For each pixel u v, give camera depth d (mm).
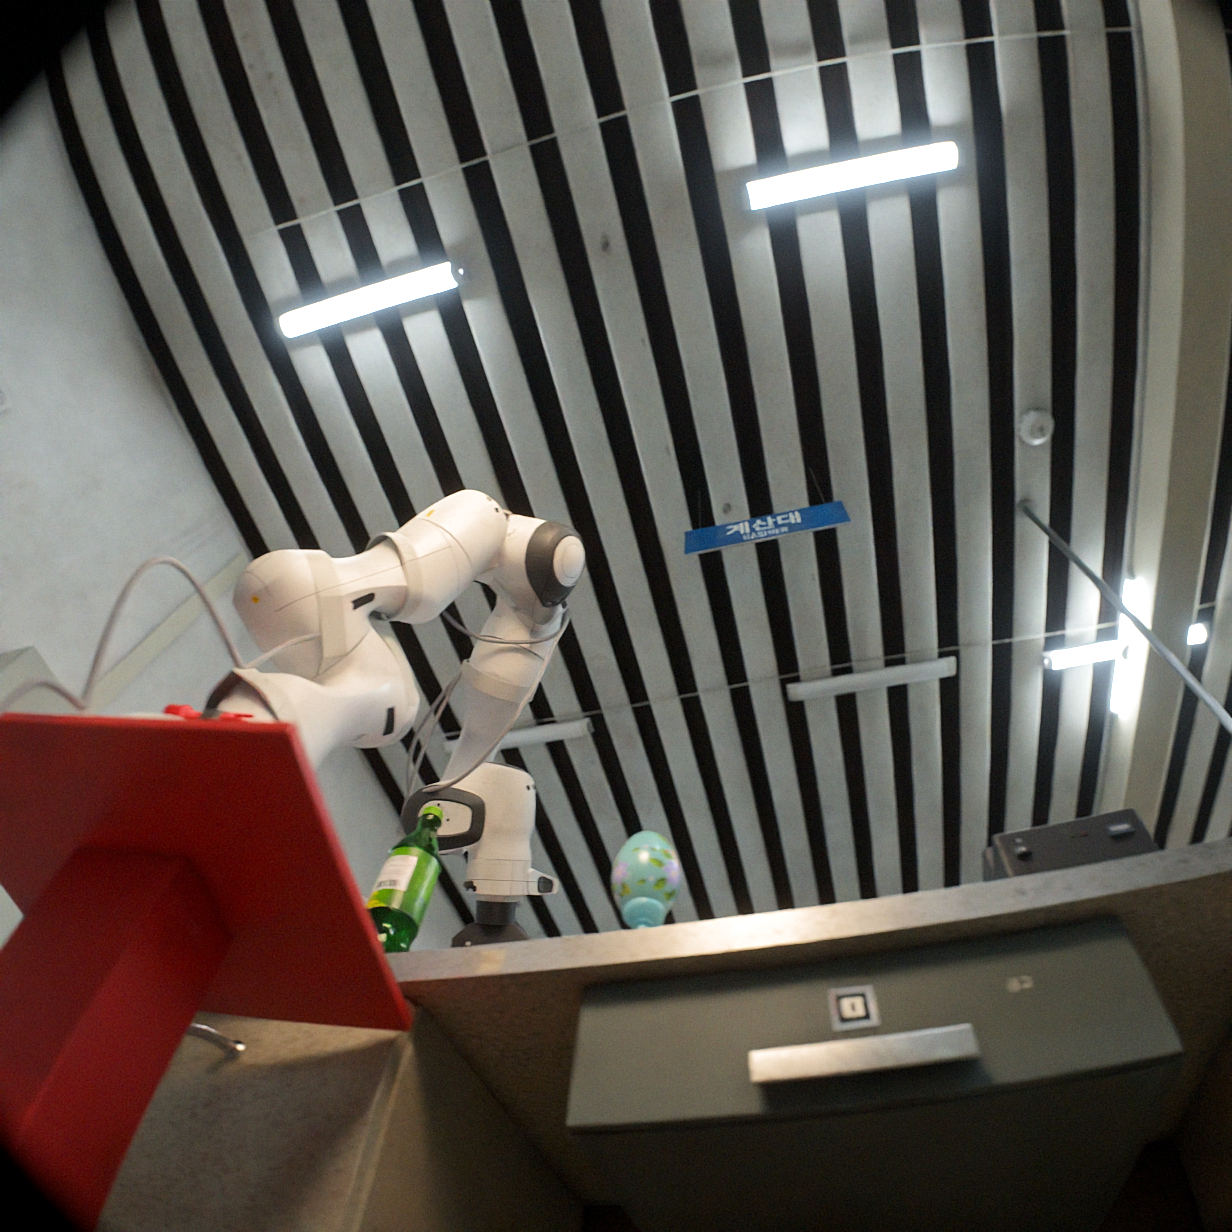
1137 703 2536
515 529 1007
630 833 3226
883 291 2004
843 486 2313
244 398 2262
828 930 588
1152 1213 741
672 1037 567
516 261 2038
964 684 2703
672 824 3194
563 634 2701
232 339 2114
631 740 2897
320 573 767
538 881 1010
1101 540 2377
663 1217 618
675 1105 519
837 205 1905
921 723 2806
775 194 1844
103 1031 397
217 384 2191
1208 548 2426
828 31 1709
